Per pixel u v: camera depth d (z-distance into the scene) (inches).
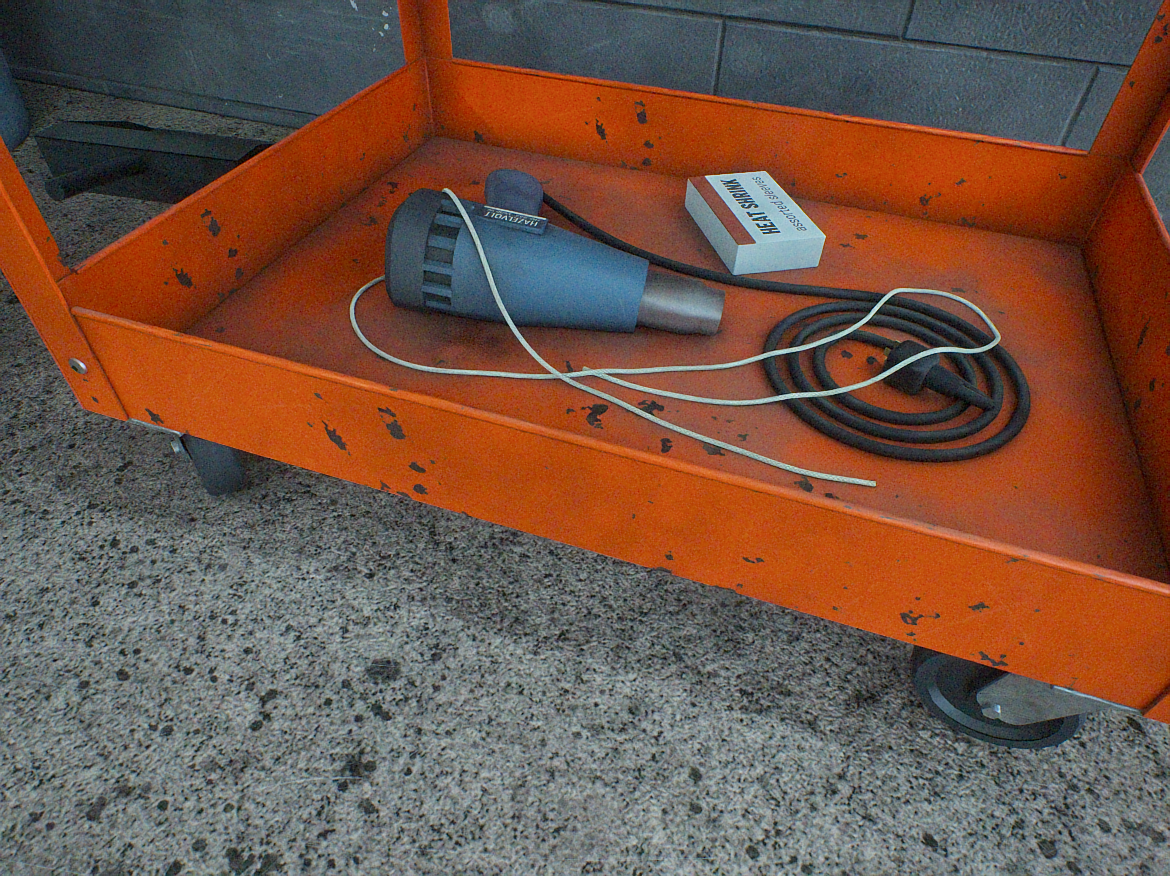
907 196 28.27
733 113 28.35
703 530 15.11
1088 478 18.75
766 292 24.53
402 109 30.29
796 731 19.19
